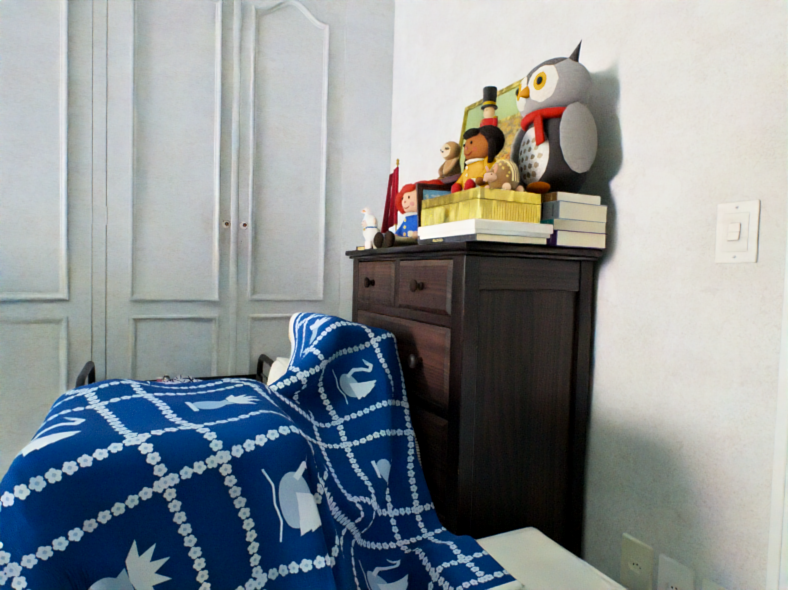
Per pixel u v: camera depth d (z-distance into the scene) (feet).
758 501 3.204
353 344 4.255
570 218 3.971
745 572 3.271
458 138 6.345
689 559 3.609
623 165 4.135
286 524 2.234
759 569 3.196
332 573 2.250
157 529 2.068
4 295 6.056
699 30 3.571
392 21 7.996
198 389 2.986
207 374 7.096
